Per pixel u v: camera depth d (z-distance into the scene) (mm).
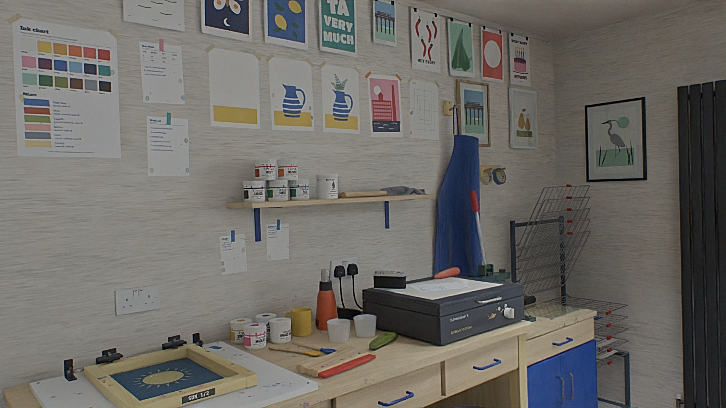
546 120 3550
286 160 2104
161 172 1945
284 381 1551
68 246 1754
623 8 3021
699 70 2954
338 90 2456
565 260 3368
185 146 2002
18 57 1668
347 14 2474
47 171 1717
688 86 2998
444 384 1875
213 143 2072
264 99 2214
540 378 2443
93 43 1804
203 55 2048
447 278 2394
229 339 2084
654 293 3180
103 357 1668
